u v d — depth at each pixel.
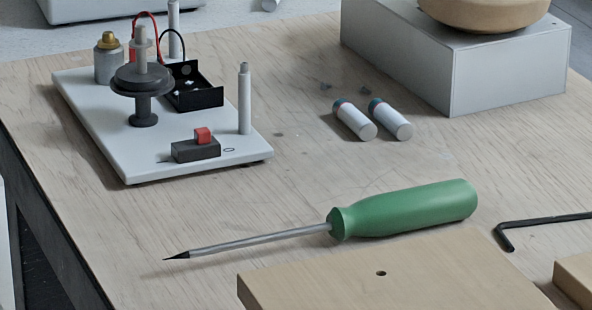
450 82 1.115
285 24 1.294
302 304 0.802
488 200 1.011
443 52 1.116
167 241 0.957
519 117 1.130
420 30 1.140
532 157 1.070
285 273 0.831
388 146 1.083
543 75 1.155
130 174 1.014
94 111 1.103
